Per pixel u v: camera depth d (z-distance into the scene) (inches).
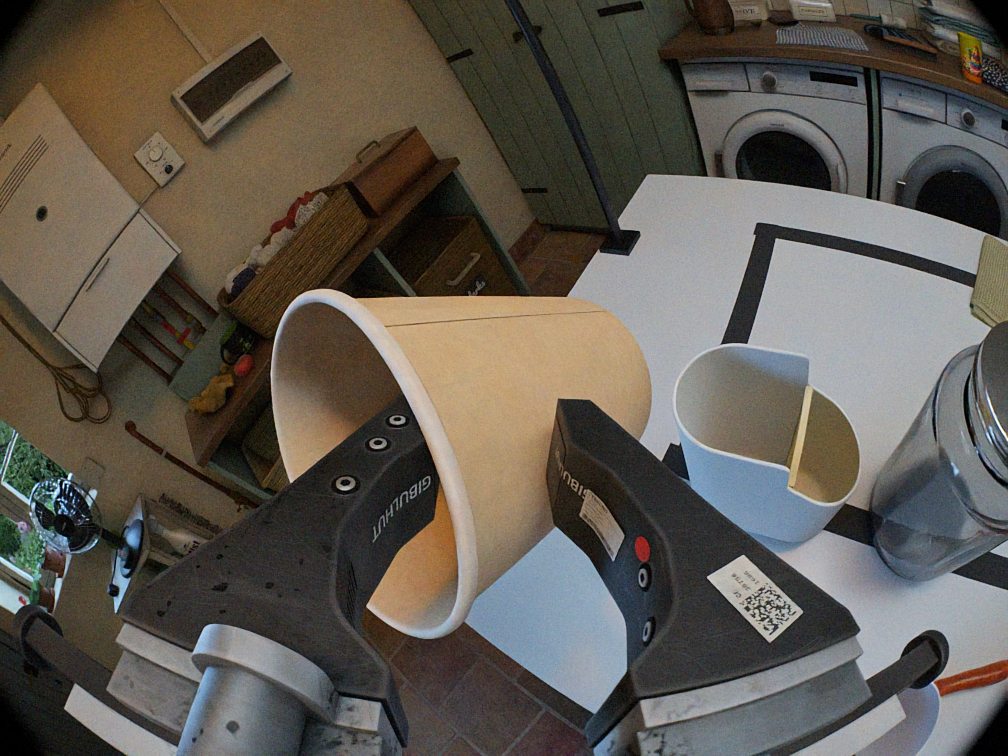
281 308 41.97
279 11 36.96
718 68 36.40
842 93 27.94
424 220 64.65
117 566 35.37
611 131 54.33
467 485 3.70
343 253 45.59
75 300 25.20
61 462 32.62
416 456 3.41
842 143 33.01
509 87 56.99
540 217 82.20
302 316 5.26
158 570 44.64
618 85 46.60
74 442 34.11
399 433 3.50
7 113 14.36
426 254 66.60
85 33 18.34
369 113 53.17
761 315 20.39
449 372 4.07
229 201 43.70
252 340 43.86
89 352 27.52
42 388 29.56
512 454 4.24
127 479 40.88
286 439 6.51
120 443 39.61
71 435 33.68
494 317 5.29
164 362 42.85
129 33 23.55
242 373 40.64
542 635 16.36
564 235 83.60
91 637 34.77
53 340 30.02
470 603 3.78
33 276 20.71
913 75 18.18
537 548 19.06
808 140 35.02
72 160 20.48
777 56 28.67
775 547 13.99
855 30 24.96
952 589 8.07
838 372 16.42
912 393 13.57
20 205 17.23
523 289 68.48
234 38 34.72
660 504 2.89
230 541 2.15
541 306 6.40
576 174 66.33
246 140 42.33
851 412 15.10
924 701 4.97
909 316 15.33
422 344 4.12
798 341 18.45
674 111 45.17
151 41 26.59
